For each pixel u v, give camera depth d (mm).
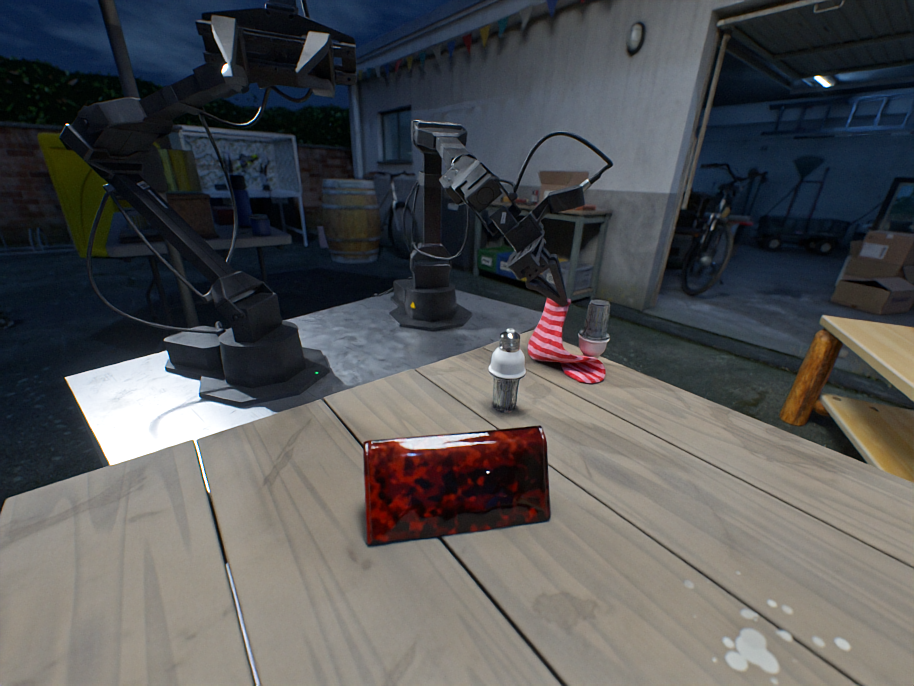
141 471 390
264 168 4940
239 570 298
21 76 4938
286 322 706
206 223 1684
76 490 365
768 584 301
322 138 7466
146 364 709
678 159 2835
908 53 3045
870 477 416
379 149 6069
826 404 1680
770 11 2330
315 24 400
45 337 2415
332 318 963
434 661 246
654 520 354
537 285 574
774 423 1794
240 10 383
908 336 1451
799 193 7658
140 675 234
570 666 245
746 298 3768
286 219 6331
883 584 304
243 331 612
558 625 268
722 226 3518
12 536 318
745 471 418
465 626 266
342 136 7671
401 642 255
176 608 270
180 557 305
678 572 307
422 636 259
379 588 288
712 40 2592
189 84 499
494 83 3972
